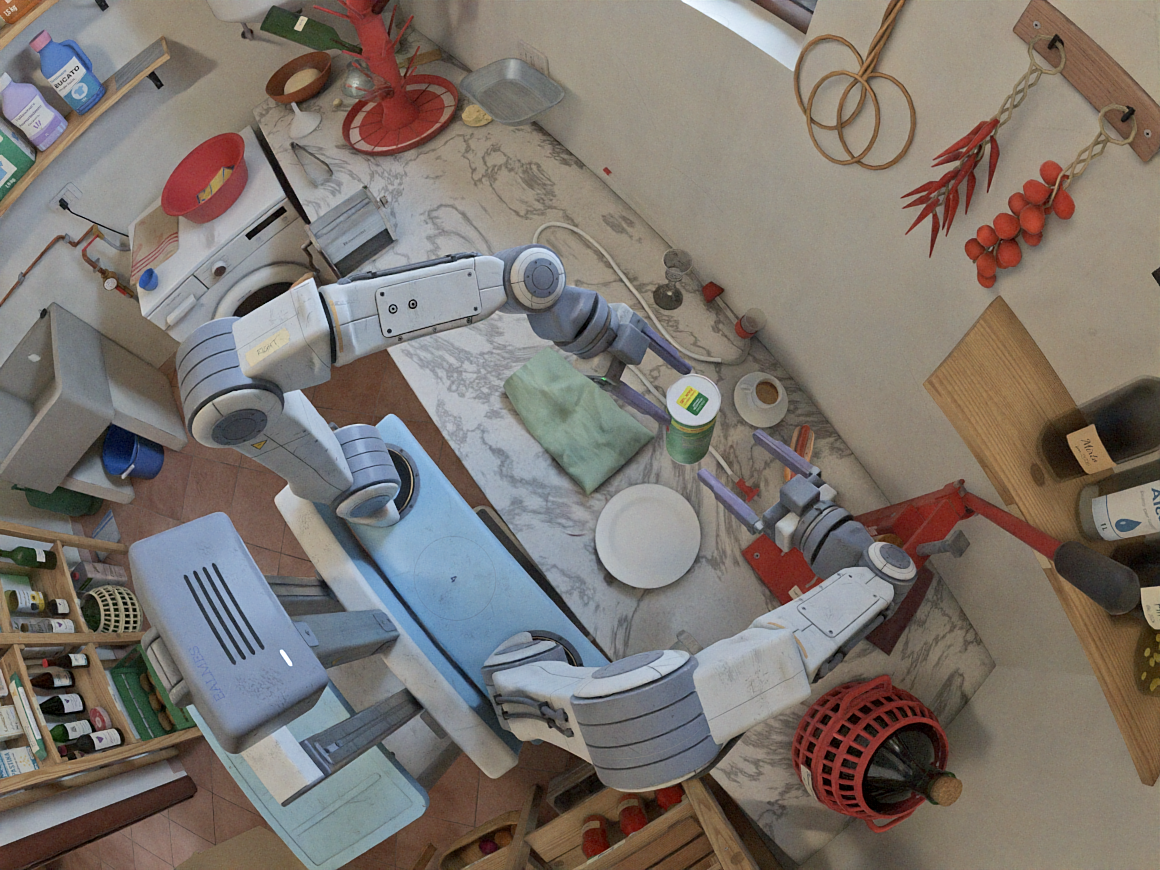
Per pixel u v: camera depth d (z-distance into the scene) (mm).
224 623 268
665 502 1035
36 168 788
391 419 824
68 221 1113
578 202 1240
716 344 1139
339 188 1266
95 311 1470
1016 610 796
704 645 972
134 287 1569
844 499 1050
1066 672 700
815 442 1082
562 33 927
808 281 878
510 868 1009
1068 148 325
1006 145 393
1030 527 368
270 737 347
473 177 1264
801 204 764
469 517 785
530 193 1248
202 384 335
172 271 1244
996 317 516
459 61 1416
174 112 1172
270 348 359
